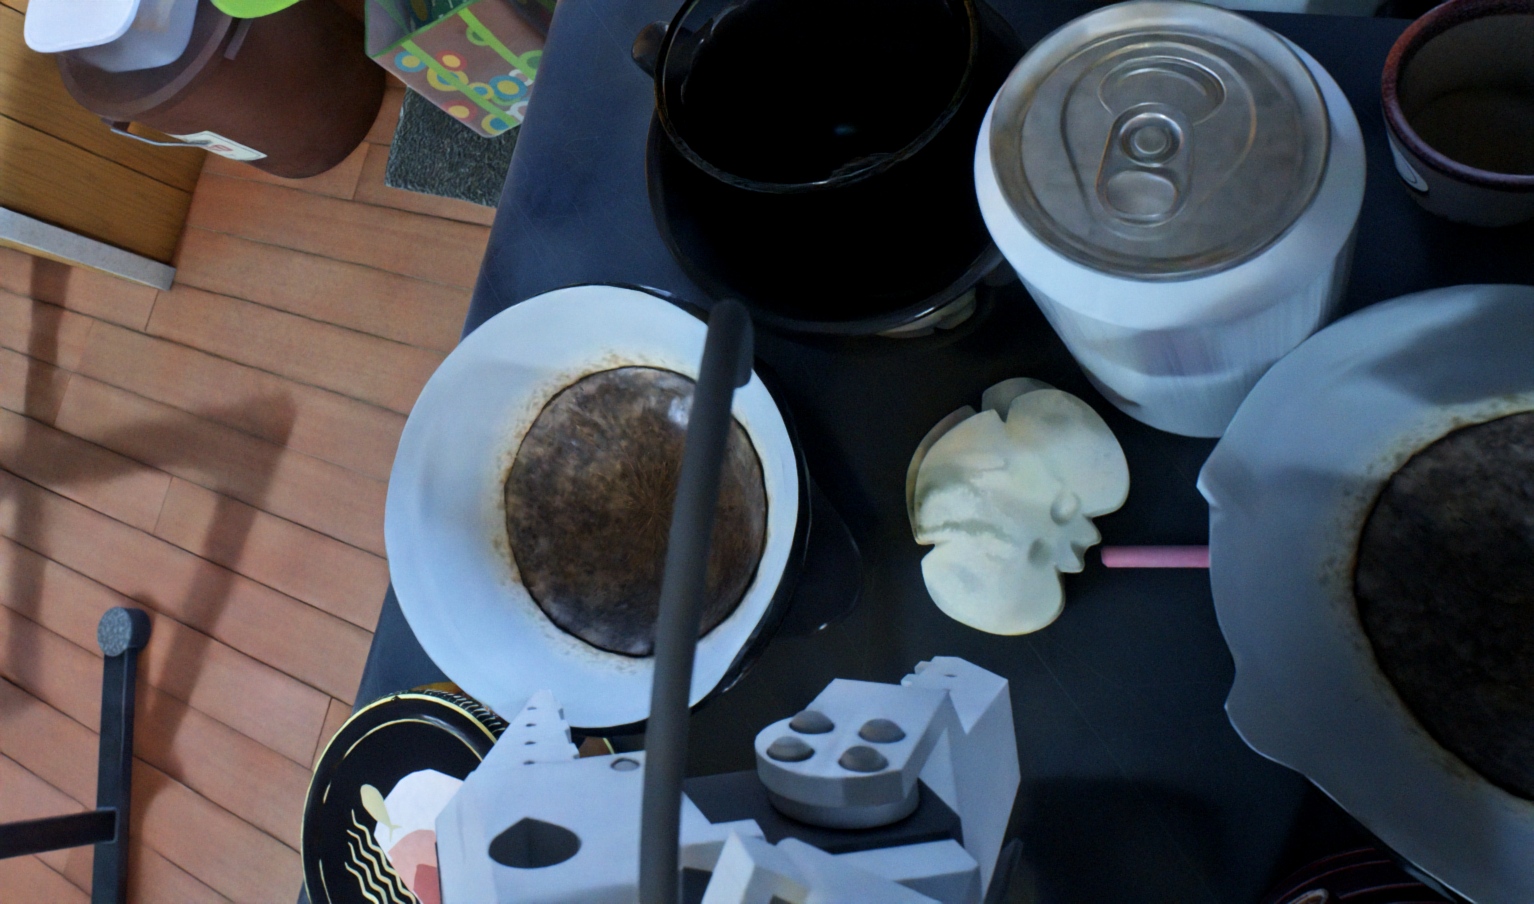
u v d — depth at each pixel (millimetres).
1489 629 272
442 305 1589
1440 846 240
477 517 372
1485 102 344
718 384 100
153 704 1614
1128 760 341
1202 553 343
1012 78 252
